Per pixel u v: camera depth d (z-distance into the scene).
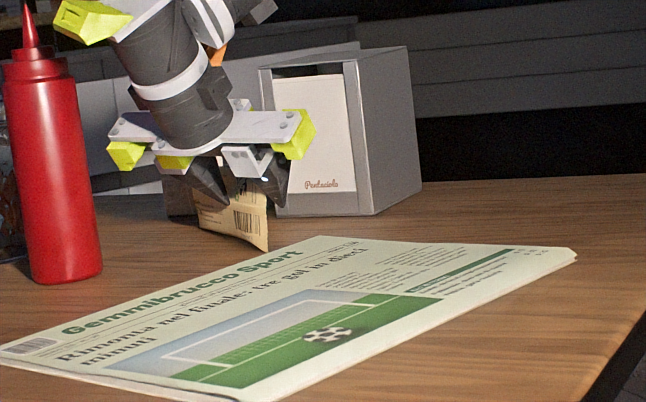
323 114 1.067
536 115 3.158
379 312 0.721
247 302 0.793
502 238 0.912
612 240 0.863
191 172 0.951
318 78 1.062
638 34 3.001
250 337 0.705
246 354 0.671
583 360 0.616
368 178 1.055
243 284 0.843
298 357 0.652
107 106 2.561
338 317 0.722
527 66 3.127
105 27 0.812
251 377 0.627
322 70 1.174
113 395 0.652
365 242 0.929
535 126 3.165
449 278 0.781
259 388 0.610
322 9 3.310
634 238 0.861
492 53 3.157
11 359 0.732
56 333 0.773
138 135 0.935
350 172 1.067
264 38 2.767
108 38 0.826
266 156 0.909
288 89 1.077
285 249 0.936
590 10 3.035
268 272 0.869
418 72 3.248
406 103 1.127
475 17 3.156
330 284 0.811
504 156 3.215
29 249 0.943
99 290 0.903
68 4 0.826
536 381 0.594
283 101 1.082
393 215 1.050
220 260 0.955
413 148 1.138
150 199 1.300
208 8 0.853
